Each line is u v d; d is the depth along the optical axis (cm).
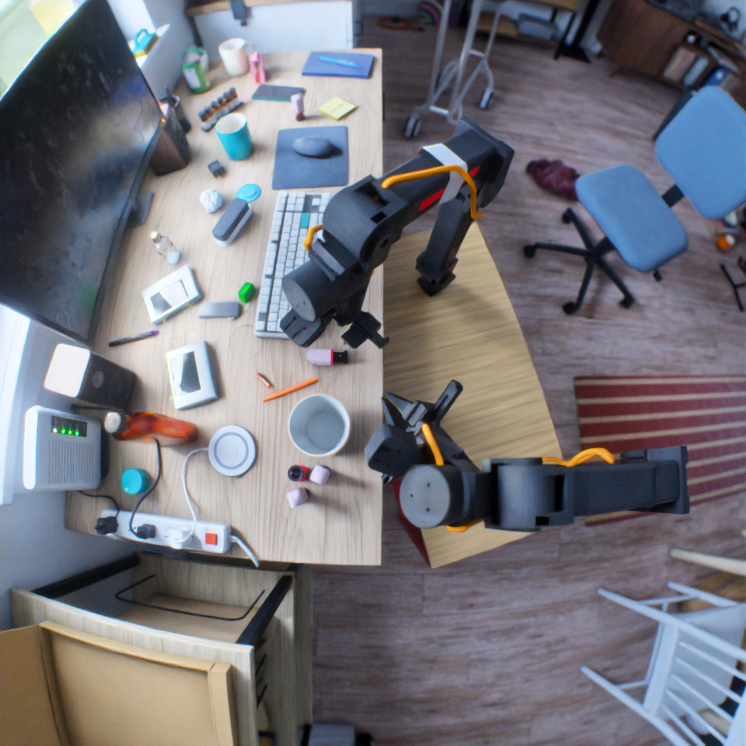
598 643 118.9
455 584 126.8
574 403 144.2
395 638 121.5
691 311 157.0
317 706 113.5
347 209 34.5
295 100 79.0
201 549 58.3
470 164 39.4
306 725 102.4
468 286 85.7
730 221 165.5
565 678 115.4
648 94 206.3
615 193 113.9
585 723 108.8
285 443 66.5
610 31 180.4
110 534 58.1
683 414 142.9
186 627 65.6
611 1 168.5
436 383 79.9
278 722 74.2
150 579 83.1
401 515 120.4
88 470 59.1
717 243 167.6
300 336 45.6
